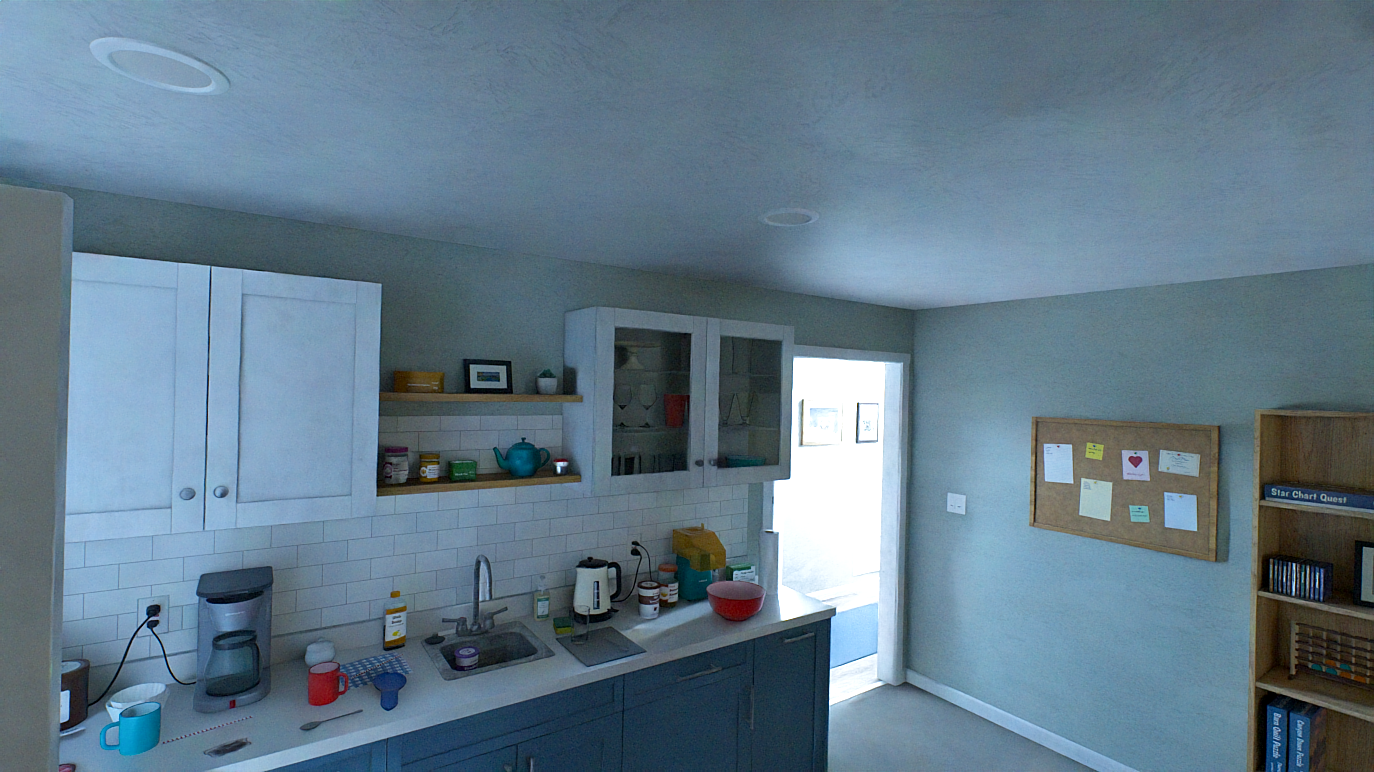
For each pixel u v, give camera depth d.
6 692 0.608
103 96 1.215
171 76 1.119
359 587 2.237
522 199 1.827
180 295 1.700
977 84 1.086
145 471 1.669
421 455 2.231
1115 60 0.998
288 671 2.024
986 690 3.599
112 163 1.600
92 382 1.609
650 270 2.893
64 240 0.630
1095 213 1.830
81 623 1.826
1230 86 1.072
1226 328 2.742
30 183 1.761
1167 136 1.282
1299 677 2.442
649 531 2.923
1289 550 2.536
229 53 1.042
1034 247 2.266
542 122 1.286
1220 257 2.354
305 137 1.397
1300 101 1.119
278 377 1.835
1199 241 2.124
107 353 1.624
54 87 1.181
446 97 1.184
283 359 1.842
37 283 0.616
